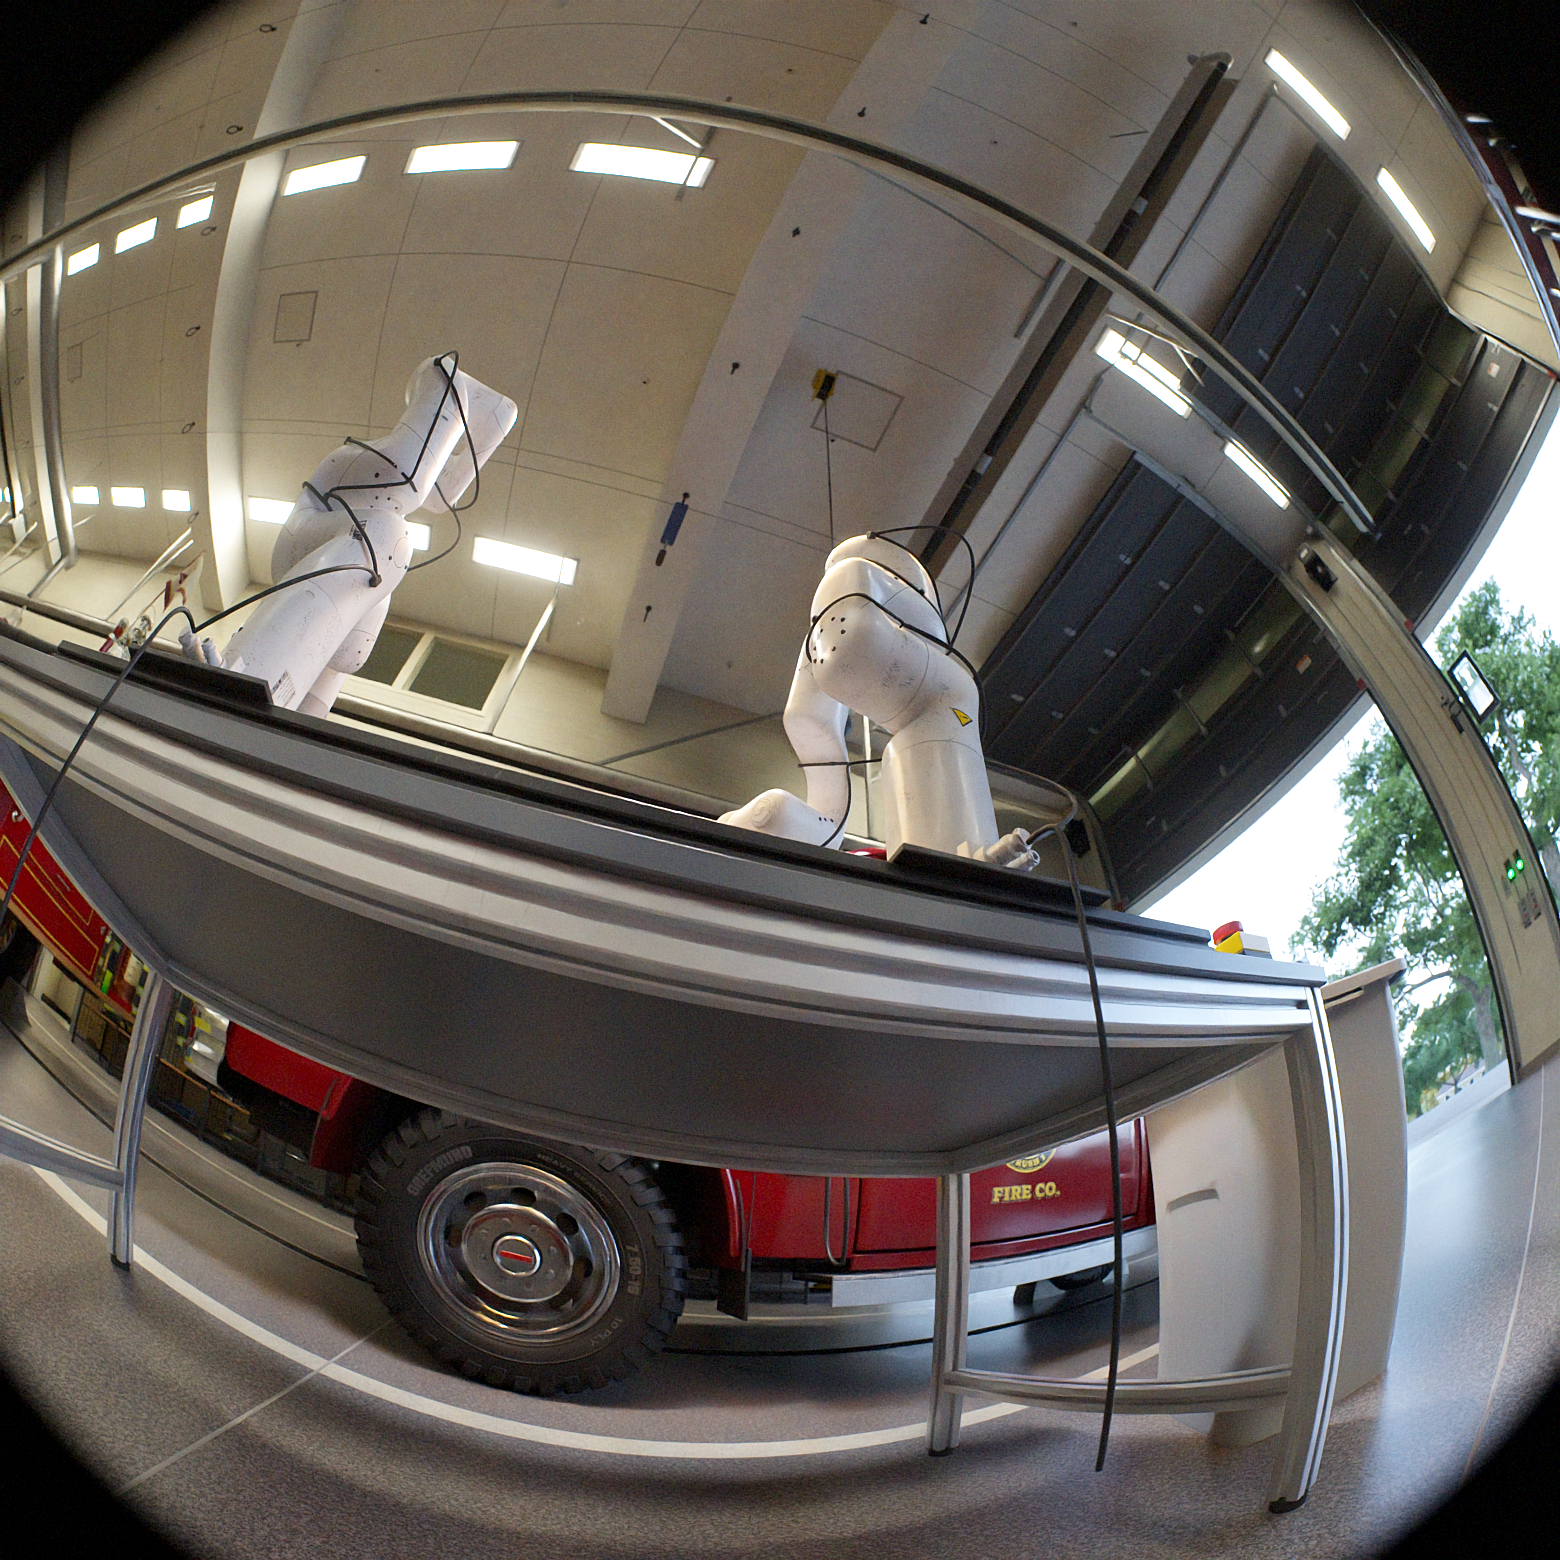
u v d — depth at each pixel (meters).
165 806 0.248
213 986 0.735
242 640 0.366
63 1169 0.238
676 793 5.669
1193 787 6.658
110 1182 0.354
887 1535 0.312
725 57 2.164
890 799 0.553
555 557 6.350
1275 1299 0.409
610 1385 1.045
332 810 0.297
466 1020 0.576
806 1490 0.490
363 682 6.120
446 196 3.017
